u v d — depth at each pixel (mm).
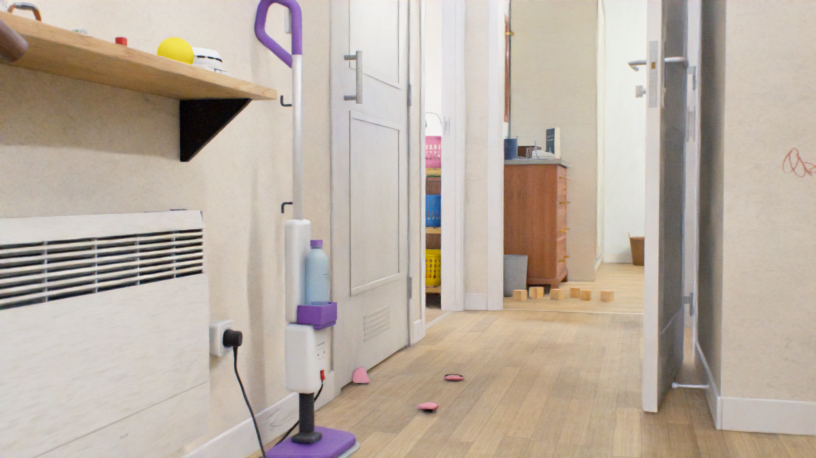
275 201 2249
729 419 2307
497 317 4418
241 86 1605
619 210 7887
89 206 1485
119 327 1417
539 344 3628
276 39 2246
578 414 2480
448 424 2373
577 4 6142
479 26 4645
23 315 1195
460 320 4315
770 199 2271
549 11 6195
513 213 5500
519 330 3999
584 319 4346
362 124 2956
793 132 2250
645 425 2362
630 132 7835
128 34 1593
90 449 1345
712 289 2614
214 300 1929
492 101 4630
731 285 2304
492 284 4668
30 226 1220
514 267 5264
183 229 1623
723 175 2317
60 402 1273
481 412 2503
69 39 1118
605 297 5061
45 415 1241
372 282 3070
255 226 2133
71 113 1435
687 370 3094
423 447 2158
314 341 2047
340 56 2730
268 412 2190
